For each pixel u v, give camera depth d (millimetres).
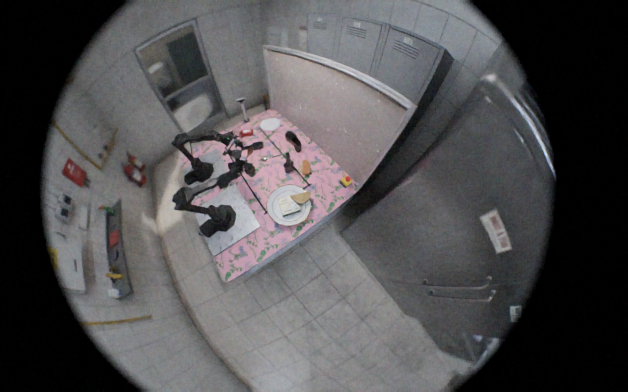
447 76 463
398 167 1332
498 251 173
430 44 268
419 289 696
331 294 1354
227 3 827
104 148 827
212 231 930
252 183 1145
